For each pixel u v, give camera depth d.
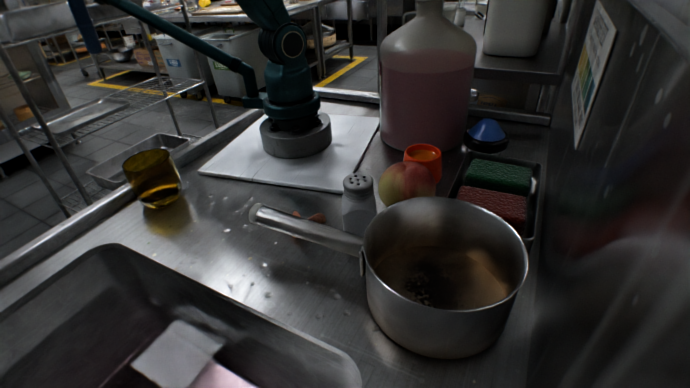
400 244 0.459
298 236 0.433
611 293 0.169
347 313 0.396
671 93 0.153
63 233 0.534
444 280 0.417
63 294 0.502
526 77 0.742
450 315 0.298
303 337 0.388
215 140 0.772
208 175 0.673
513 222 0.451
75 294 0.518
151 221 0.567
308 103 0.648
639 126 0.186
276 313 0.404
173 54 3.327
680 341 0.103
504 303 0.305
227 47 2.969
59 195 2.296
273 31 0.582
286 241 0.503
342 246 0.409
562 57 0.693
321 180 0.609
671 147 0.141
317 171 0.634
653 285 0.129
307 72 0.636
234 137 0.805
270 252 0.487
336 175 0.618
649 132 0.169
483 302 0.388
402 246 0.463
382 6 0.808
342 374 0.392
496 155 0.584
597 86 0.316
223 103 3.485
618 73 0.256
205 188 0.636
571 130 0.422
